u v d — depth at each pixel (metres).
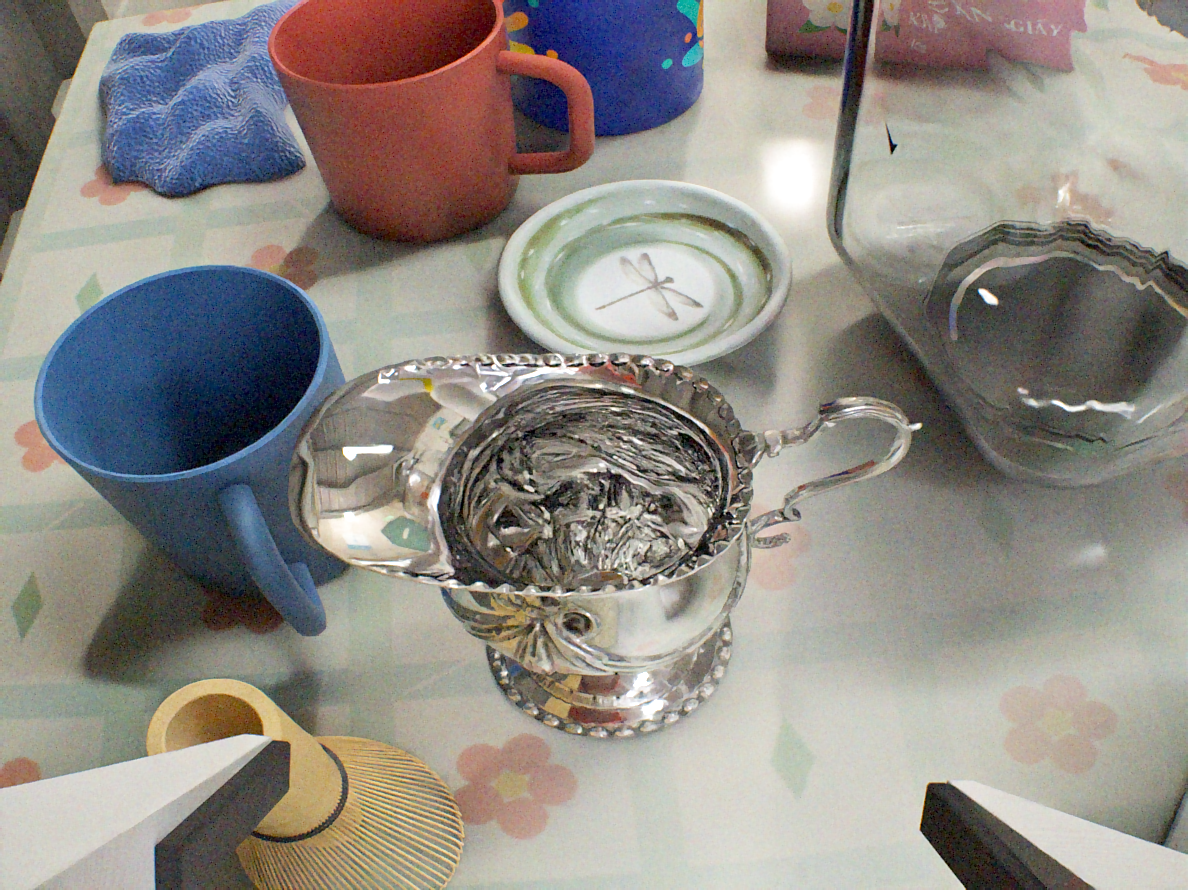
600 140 0.473
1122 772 0.304
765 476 0.372
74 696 0.338
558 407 0.274
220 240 0.453
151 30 0.553
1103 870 0.076
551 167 0.429
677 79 0.459
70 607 0.357
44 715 0.335
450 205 0.426
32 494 0.385
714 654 0.334
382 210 0.425
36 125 0.549
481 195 0.430
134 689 0.339
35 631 0.353
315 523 0.236
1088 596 0.338
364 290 0.431
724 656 0.333
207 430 0.378
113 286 0.443
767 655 0.335
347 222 0.448
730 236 0.417
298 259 0.443
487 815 0.311
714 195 0.417
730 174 0.456
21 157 0.539
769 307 0.384
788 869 0.296
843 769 0.312
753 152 0.464
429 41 0.435
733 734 0.321
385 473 0.248
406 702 0.333
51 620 0.355
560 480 0.312
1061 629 0.332
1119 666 0.324
